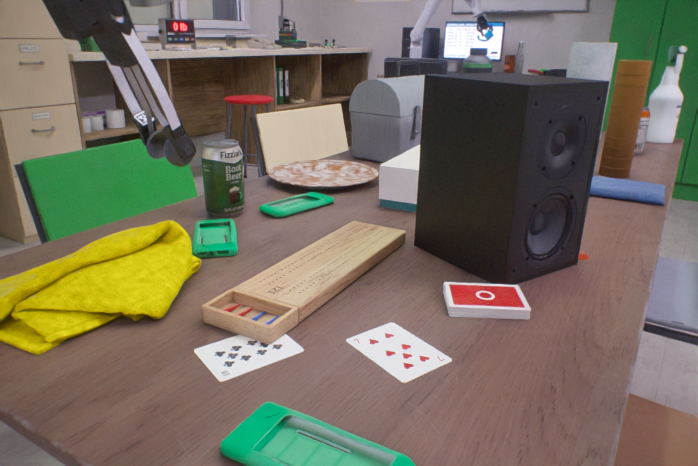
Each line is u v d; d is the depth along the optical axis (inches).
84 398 17.72
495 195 25.21
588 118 25.53
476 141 25.61
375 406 17.55
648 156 55.95
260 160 68.24
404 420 16.93
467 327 22.42
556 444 16.03
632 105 44.59
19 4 98.03
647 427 32.89
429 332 22.00
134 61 23.24
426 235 29.98
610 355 20.59
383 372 19.33
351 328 22.21
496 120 24.36
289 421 16.68
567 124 24.94
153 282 23.57
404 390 18.37
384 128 49.83
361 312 23.50
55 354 20.11
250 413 17.14
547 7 165.60
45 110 105.70
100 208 46.18
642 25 138.62
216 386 18.43
